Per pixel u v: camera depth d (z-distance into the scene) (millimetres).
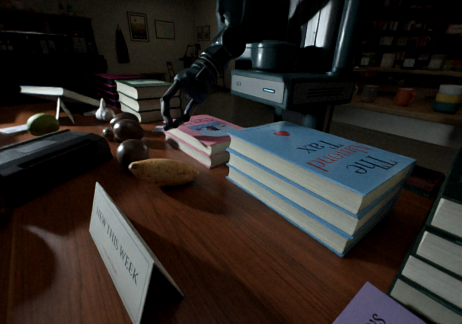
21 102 3577
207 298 215
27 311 199
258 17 8607
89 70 4006
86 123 724
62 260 249
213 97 5702
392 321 187
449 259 177
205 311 204
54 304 205
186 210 335
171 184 378
